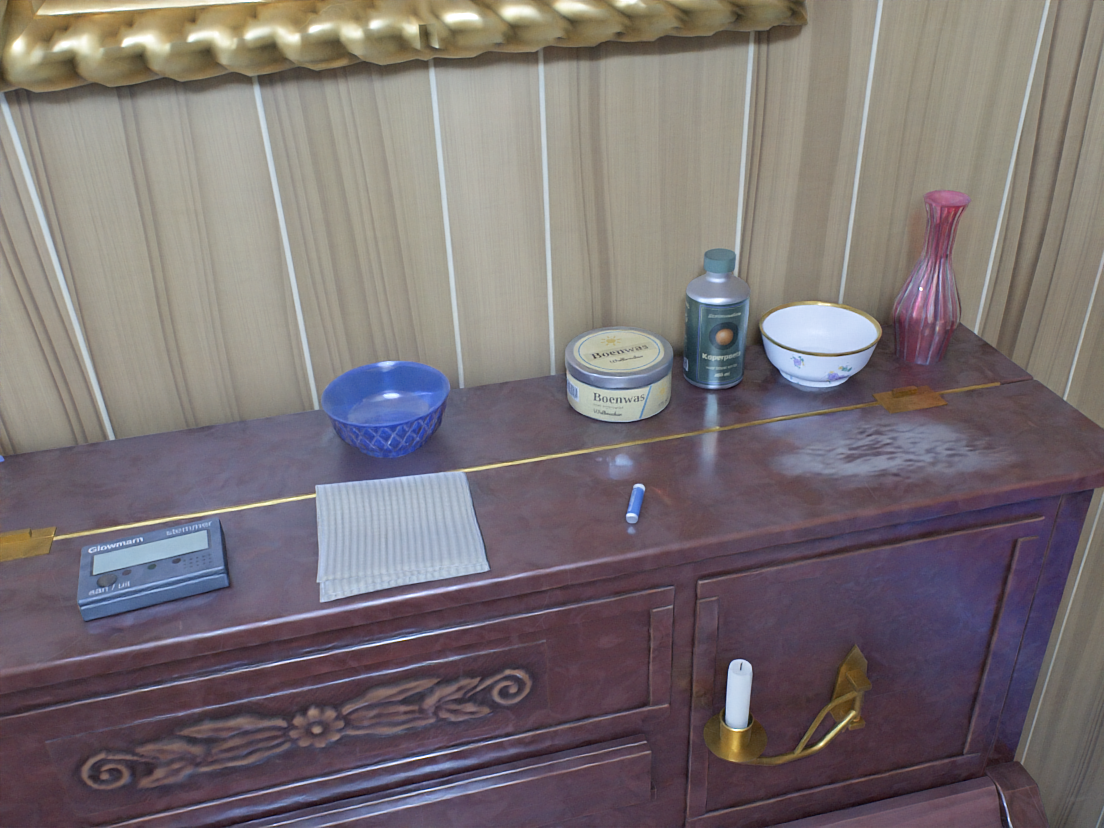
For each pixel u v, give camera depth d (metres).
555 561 0.797
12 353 0.940
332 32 0.805
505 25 0.833
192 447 0.959
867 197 1.068
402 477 0.876
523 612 0.840
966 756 1.085
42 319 0.930
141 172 0.885
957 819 1.095
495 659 0.857
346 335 1.008
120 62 0.782
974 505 0.864
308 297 0.979
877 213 1.080
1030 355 1.232
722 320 0.971
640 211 1.014
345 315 0.997
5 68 0.768
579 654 0.880
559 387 1.031
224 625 0.749
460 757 0.902
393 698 0.848
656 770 0.985
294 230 0.942
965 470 0.883
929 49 1.000
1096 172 1.119
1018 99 1.051
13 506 0.888
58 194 0.879
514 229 0.993
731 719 0.902
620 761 0.926
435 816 0.904
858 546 0.893
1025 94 1.050
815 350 1.061
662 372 0.958
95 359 0.961
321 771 0.878
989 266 1.150
